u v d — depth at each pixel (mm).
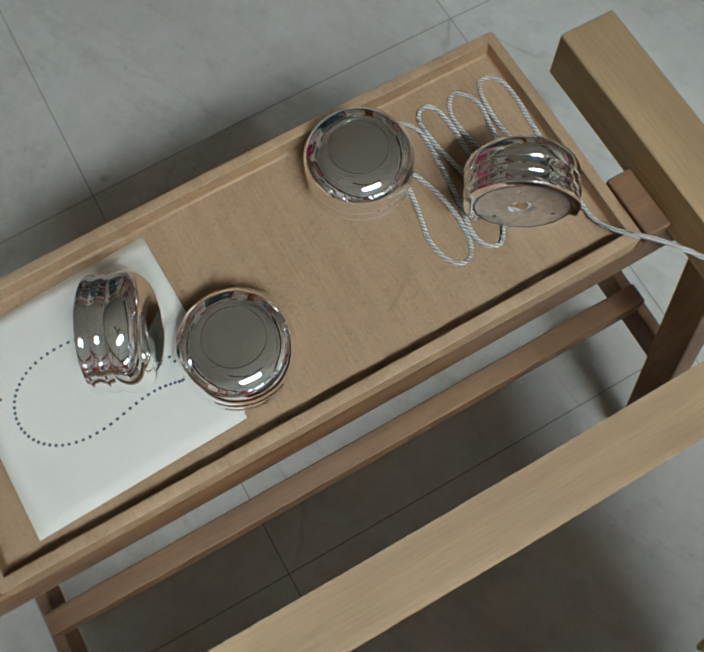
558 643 1033
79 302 492
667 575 1054
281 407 547
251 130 1254
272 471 1104
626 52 578
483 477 1095
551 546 1068
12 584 504
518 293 552
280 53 1293
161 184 1231
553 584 1054
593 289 1168
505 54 606
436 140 602
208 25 1312
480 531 502
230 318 523
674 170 550
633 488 1087
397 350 556
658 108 564
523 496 508
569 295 604
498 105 609
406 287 569
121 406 548
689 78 1266
